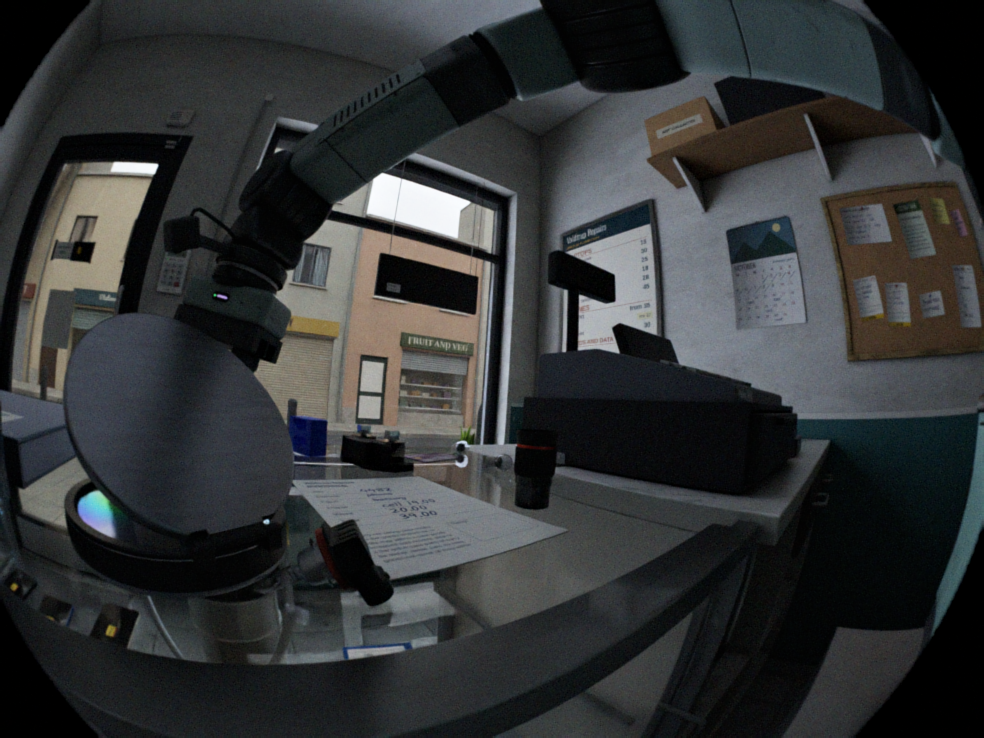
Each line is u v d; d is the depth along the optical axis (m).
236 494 0.134
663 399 0.431
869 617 0.444
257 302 0.249
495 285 2.207
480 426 4.355
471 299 2.023
